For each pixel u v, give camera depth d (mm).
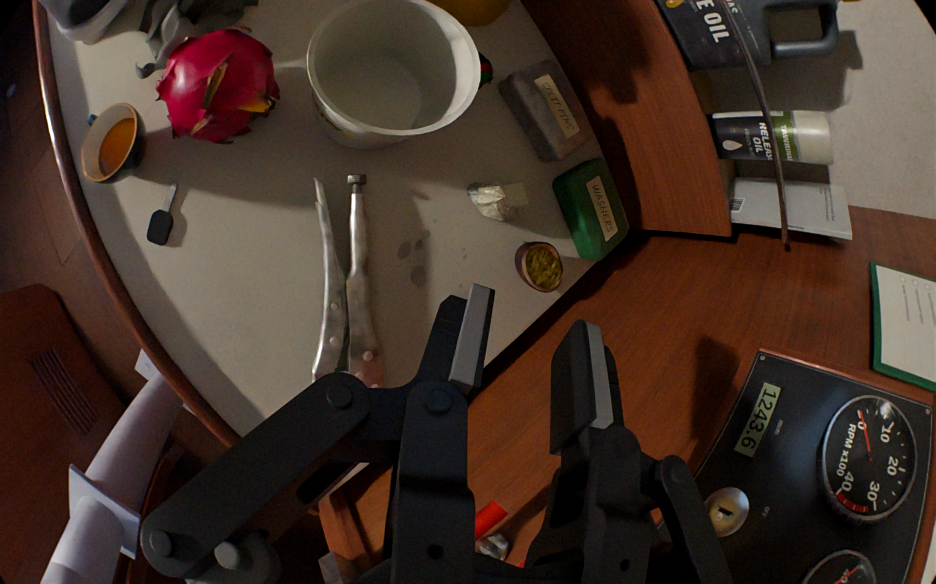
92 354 610
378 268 301
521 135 348
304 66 224
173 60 114
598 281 457
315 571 1178
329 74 236
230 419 250
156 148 171
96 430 470
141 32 110
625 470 64
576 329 102
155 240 188
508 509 249
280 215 249
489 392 388
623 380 302
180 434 849
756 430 148
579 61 329
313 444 51
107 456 245
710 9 168
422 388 67
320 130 249
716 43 198
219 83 130
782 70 214
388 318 315
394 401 68
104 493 182
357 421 57
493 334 376
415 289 323
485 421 352
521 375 385
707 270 348
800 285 233
